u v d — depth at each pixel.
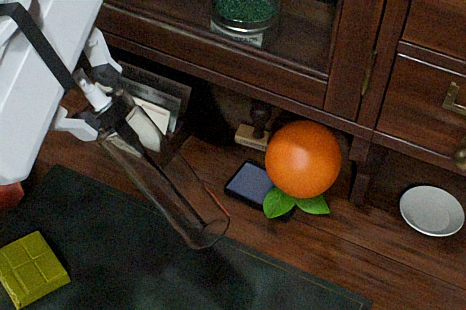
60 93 0.473
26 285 0.763
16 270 0.777
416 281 0.821
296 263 0.828
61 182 0.893
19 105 0.445
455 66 0.594
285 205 0.866
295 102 0.708
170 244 0.835
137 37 0.751
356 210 0.893
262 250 0.838
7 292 0.773
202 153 0.947
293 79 0.688
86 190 0.886
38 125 0.456
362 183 0.872
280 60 0.684
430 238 0.868
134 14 0.732
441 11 0.566
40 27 0.463
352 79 0.654
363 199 0.887
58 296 0.774
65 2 0.483
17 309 0.756
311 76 0.678
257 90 0.721
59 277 0.774
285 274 0.815
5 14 0.429
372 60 0.622
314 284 0.808
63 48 0.478
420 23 0.582
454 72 0.599
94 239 0.833
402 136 0.672
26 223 0.843
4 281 0.776
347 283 0.812
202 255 0.827
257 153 0.954
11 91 0.441
